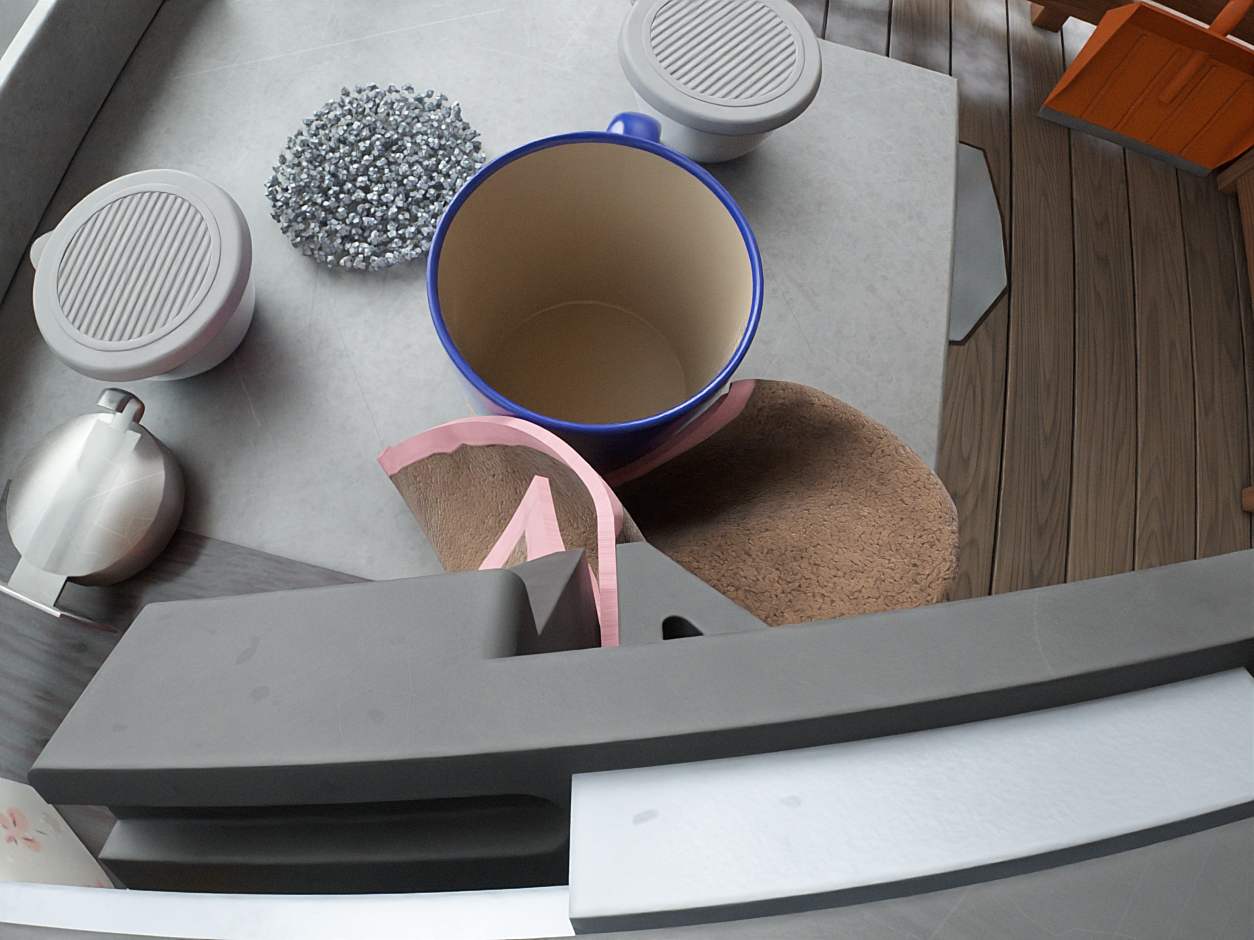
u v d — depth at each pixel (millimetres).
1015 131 1372
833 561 164
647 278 236
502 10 307
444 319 165
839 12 1418
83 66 264
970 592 1126
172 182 225
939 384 274
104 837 212
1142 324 1278
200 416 252
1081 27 1475
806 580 163
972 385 1218
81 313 211
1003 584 1133
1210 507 1193
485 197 178
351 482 250
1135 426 1222
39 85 245
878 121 304
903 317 280
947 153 303
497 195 182
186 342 212
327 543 244
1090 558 1153
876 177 296
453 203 168
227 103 287
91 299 213
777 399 172
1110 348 1259
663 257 219
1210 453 1221
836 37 1399
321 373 259
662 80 246
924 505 164
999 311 1259
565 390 255
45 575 209
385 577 243
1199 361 1269
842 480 179
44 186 264
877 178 296
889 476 170
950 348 1233
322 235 261
